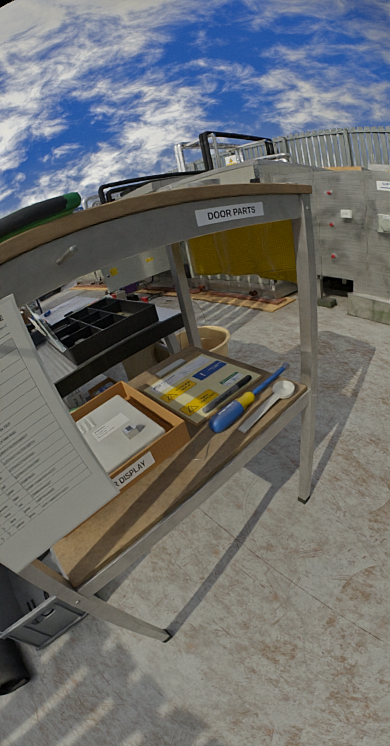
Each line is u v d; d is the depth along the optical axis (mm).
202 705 419
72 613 570
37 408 187
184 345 1327
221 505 876
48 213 149
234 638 557
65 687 431
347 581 619
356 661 448
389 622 501
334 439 1005
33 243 153
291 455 985
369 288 1613
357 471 880
